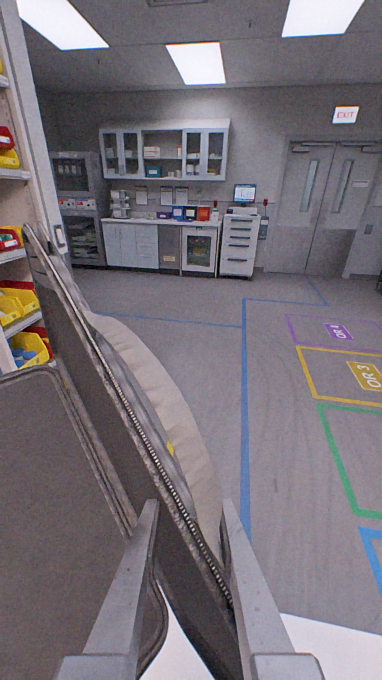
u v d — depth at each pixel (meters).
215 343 2.683
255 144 4.179
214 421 1.767
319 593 1.016
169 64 3.244
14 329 1.168
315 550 1.138
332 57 2.977
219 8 2.236
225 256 4.483
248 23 2.408
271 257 5.029
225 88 3.917
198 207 4.574
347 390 2.082
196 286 4.293
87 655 0.071
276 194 4.449
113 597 0.089
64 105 4.383
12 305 1.183
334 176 4.248
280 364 2.379
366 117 3.796
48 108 4.288
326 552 1.133
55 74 3.616
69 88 4.096
